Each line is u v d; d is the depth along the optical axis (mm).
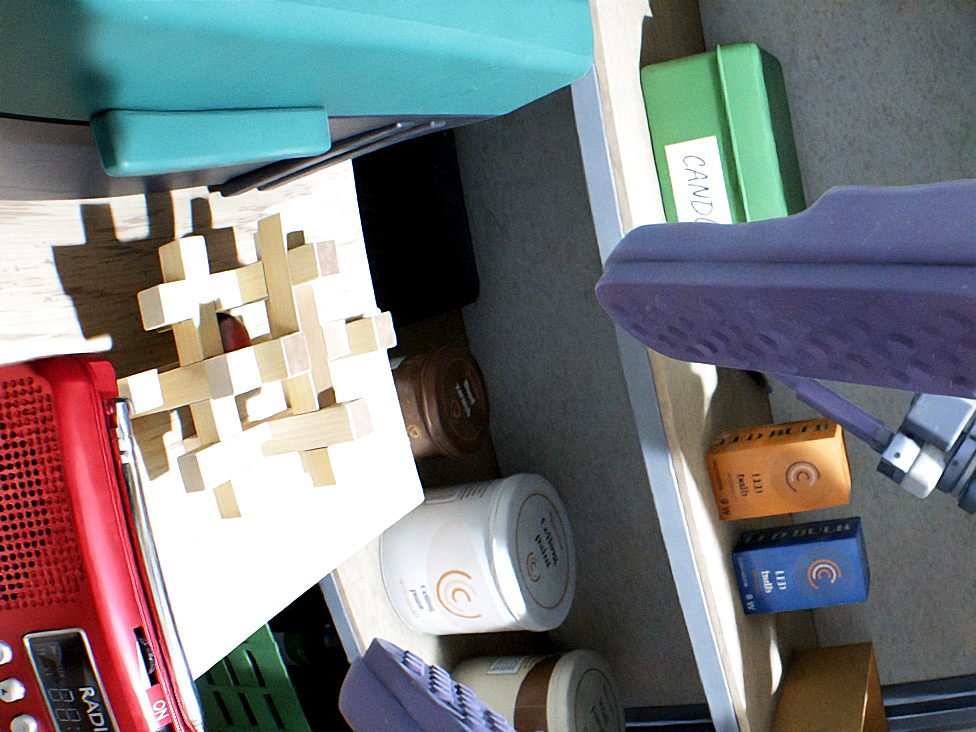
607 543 1163
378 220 845
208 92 145
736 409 918
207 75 136
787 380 616
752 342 105
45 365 153
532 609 844
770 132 739
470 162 1049
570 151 1041
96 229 223
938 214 83
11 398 152
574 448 1133
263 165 272
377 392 401
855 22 991
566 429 1127
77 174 174
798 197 860
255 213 312
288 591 307
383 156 875
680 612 1182
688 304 104
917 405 582
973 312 77
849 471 819
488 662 939
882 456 593
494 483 874
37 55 103
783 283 90
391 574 827
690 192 742
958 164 1026
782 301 92
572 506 1153
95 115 126
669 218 750
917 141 1022
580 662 930
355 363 384
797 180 870
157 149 137
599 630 1196
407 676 84
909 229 83
